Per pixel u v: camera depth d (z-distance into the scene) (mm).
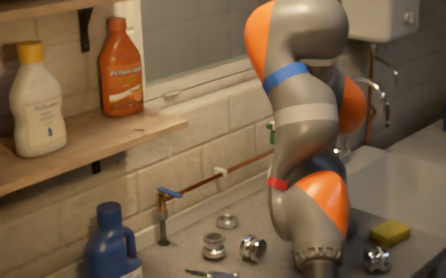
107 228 1553
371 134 2732
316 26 1412
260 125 2178
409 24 2341
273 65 1426
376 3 2246
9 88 1484
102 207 1559
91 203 1727
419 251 1832
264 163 2238
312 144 1388
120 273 1583
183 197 1980
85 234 1735
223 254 1805
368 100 2578
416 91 2945
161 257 1836
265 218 2035
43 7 1227
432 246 1856
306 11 1417
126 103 1595
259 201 2144
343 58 2455
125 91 1585
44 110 1356
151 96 1869
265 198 2164
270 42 1433
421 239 1893
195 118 1945
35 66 1332
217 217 2009
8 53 1464
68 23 1560
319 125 1379
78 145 1432
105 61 1552
